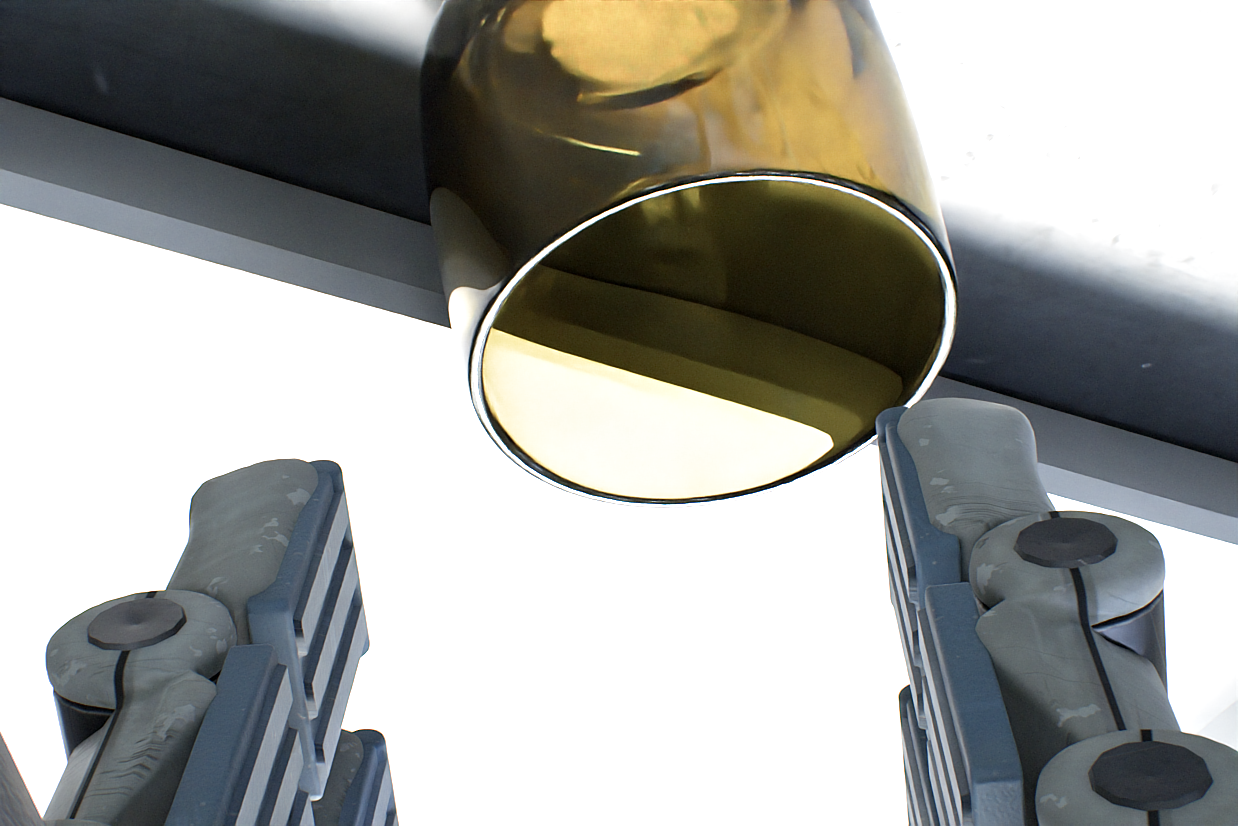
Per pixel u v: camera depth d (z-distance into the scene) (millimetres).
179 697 202
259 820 200
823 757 653
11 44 451
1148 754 178
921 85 492
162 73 460
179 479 536
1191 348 562
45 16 447
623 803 655
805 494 573
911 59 486
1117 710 190
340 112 474
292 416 527
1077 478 534
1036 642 196
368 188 489
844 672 627
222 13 453
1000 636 197
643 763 643
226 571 220
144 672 206
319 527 231
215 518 231
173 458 531
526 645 598
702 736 638
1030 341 552
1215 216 532
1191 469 572
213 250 442
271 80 465
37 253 482
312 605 222
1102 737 182
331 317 507
